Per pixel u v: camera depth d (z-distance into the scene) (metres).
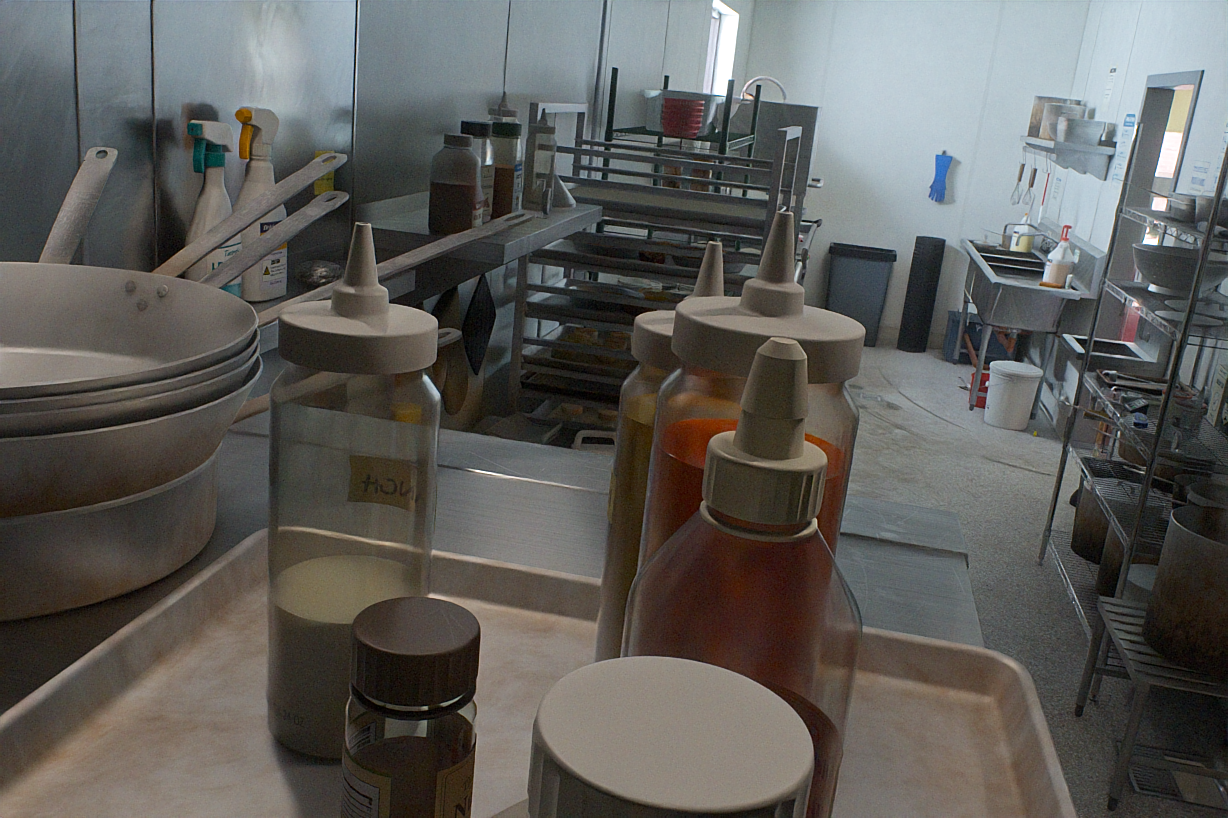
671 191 2.955
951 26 8.500
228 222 0.893
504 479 0.888
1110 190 6.712
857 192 8.955
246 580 0.657
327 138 2.016
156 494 0.640
